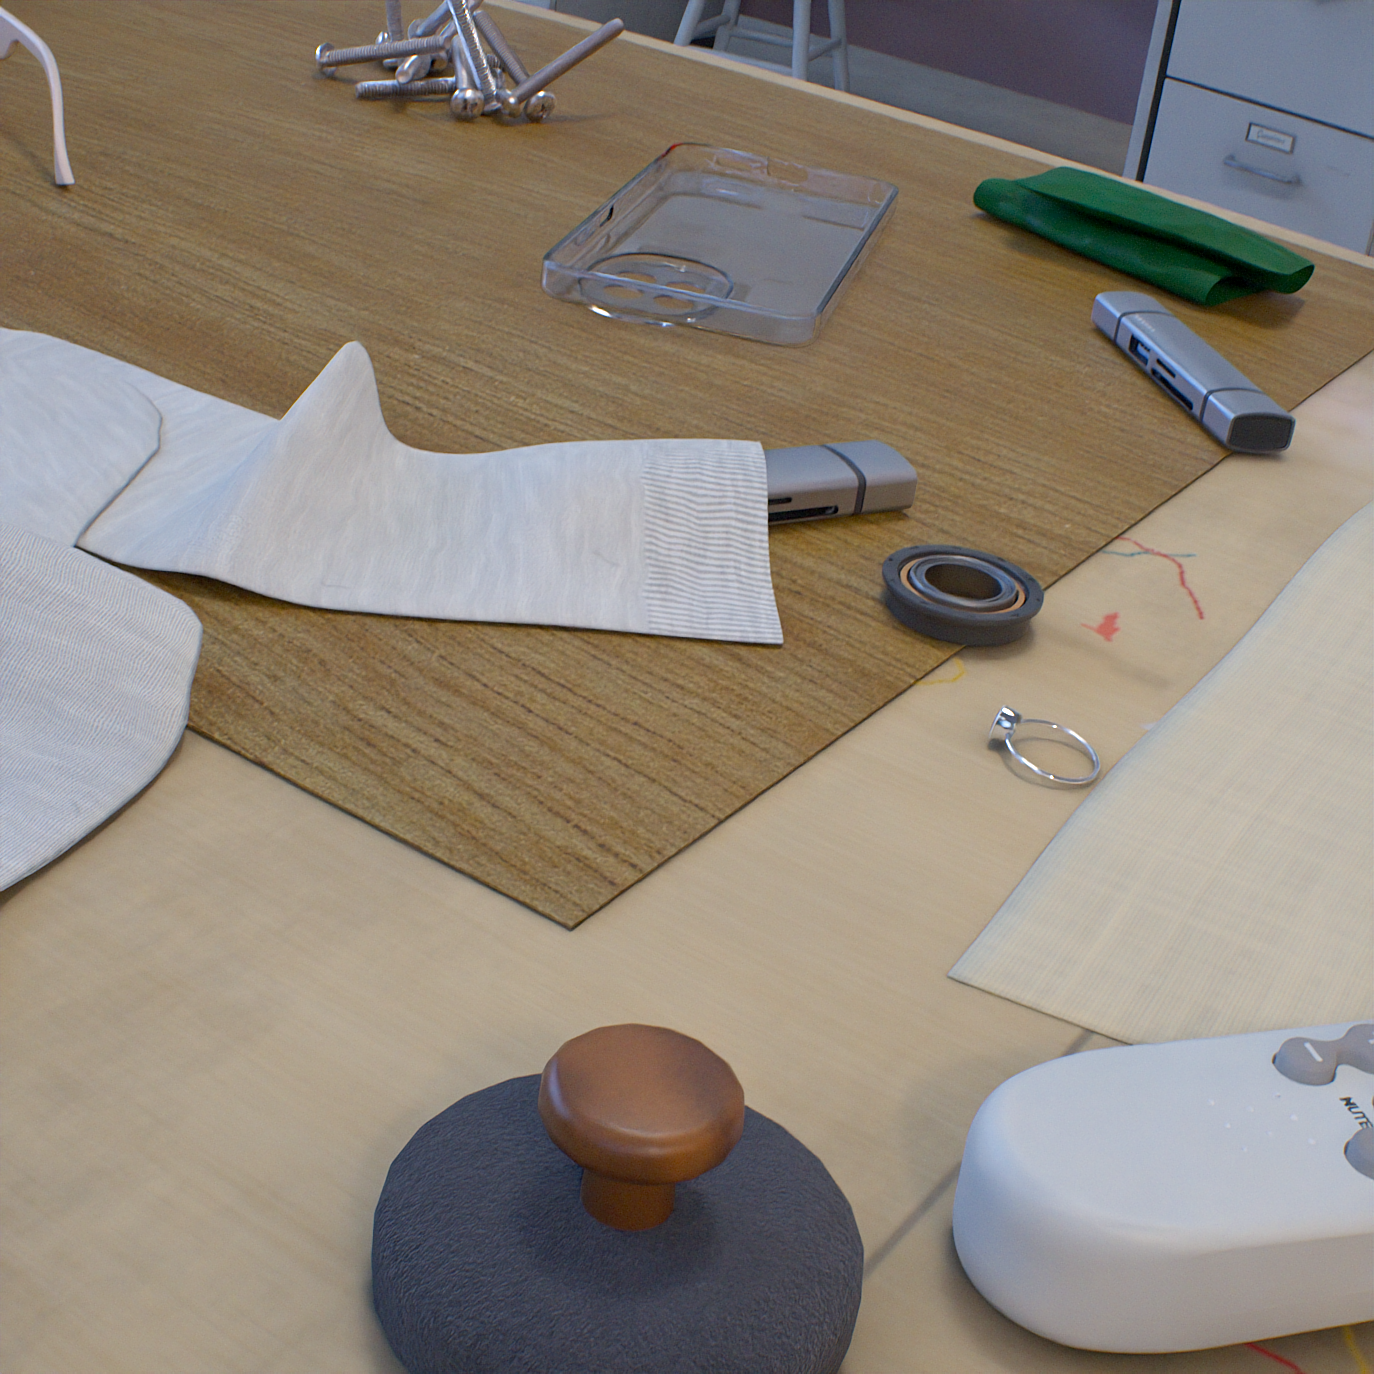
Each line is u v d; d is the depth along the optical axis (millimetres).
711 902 359
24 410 478
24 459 456
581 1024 326
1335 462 578
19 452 459
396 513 461
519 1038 321
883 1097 321
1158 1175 276
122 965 322
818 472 488
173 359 526
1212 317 671
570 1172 271
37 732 369
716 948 348
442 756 384
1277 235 775
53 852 341
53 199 623
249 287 577
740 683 422
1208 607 485
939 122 845
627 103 799
